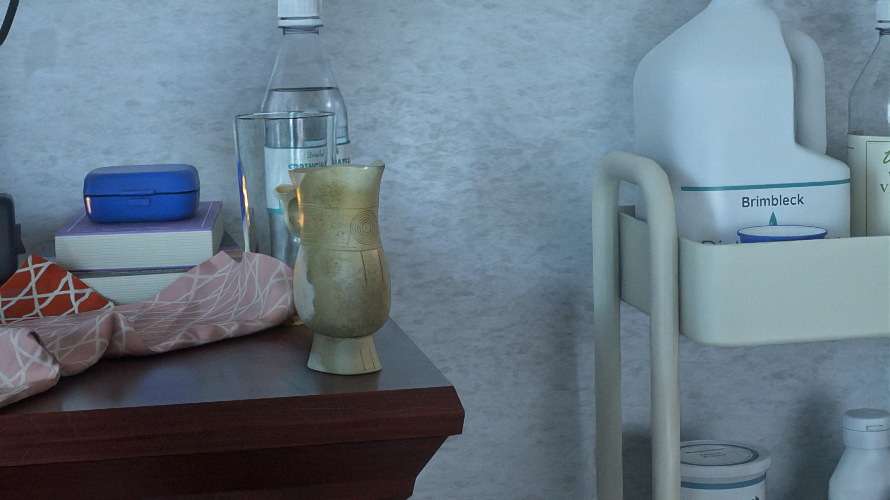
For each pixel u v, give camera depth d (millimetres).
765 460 1544
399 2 1621
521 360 1681
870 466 1599
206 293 1282
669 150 1459
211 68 1600
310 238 1048
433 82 1635
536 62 1649
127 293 1291
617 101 1666
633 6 1658
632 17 1659
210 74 1600
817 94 1514
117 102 1589
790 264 1348
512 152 1655
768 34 1461
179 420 983
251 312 1210
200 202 1472
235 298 1242
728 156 1440
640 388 1704
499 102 1647
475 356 1673
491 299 1669
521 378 1683
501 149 1653
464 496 1687
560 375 1689
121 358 1113
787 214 1453
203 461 997
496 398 1681
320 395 997
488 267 1665
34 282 1277
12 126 1576
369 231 1039
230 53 1601
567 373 1690
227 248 1404
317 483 1022
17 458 970
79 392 1020
